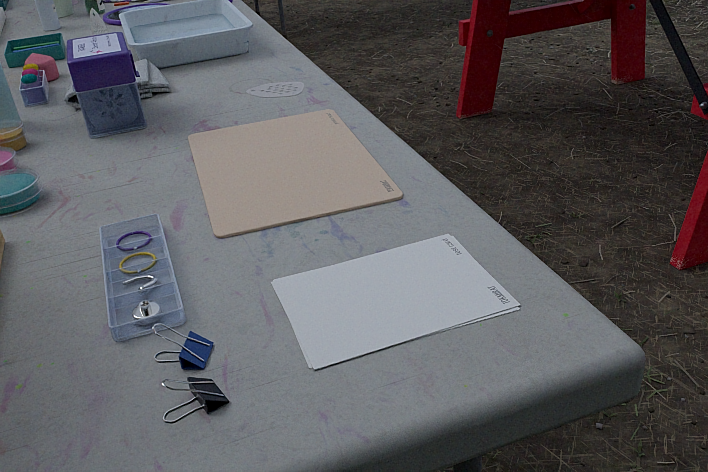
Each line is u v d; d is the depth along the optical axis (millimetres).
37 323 489
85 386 429
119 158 731
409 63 3321
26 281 538
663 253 1796
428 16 4058
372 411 393
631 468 1231
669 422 1314
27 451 387
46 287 528
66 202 651
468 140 2499
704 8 3763
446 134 2560
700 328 1536
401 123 2684
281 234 570
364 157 680
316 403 402
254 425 391
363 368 424
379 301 479
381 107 2847
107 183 680
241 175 666
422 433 383
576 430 1314
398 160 676
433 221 570
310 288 499
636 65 2854
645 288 1675
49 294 520
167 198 642
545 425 415
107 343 464
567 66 3111
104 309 498
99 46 782
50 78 984
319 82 895
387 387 409
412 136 2568
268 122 780
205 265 538
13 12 1422
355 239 555
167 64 997
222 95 880
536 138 2470
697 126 2455
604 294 1667
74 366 446
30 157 752
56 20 1256
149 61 970
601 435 1299
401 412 391
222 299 498
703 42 3261
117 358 450
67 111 872
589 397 417
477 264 509
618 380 420
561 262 1795
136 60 1048
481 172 2272
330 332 454
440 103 2836
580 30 3581
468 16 3981
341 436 379
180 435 388
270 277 517
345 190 623
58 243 585
